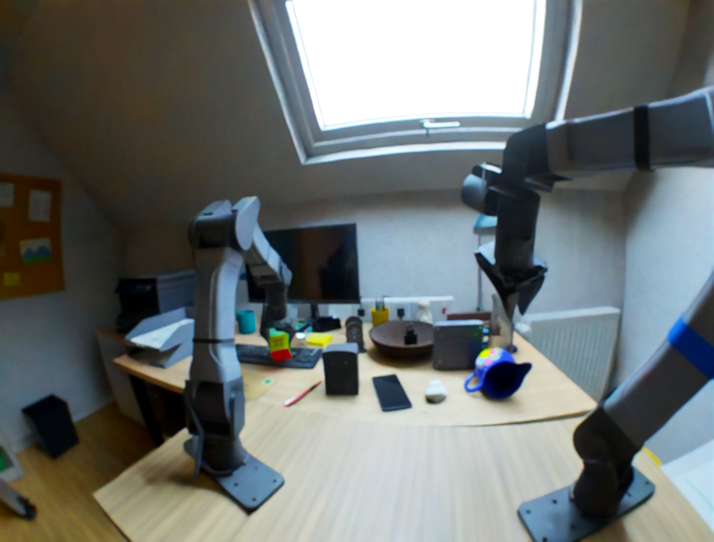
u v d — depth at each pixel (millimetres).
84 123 815
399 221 1109
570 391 407
